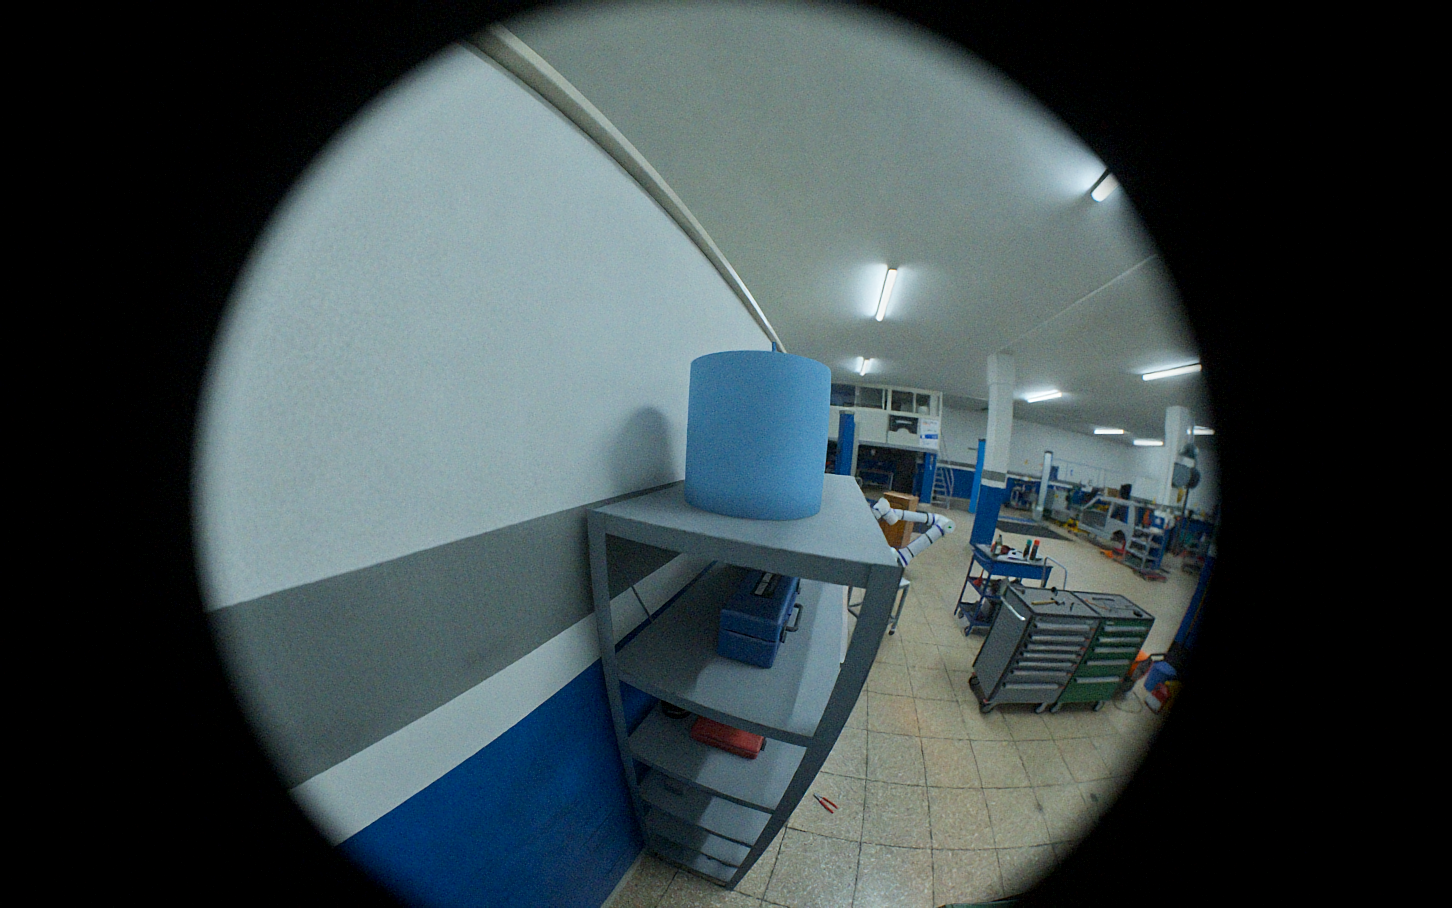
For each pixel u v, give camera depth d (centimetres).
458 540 26.2
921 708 153.5
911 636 241.5
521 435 32.8
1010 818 52.9
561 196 27.0
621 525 40.9
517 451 32.6
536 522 36.6
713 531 36.7
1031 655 110.1
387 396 17.3
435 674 22.2
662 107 95.5
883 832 75.6
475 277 21.9
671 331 59.7
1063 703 103.9
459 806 19.8
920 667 196.5
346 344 12.5
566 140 23.0
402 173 9.9
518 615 34.1
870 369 737.7
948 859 49.2
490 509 29.9
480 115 12.2
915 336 438.5
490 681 29.1
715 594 77.2
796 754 53.4
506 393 29.7
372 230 10.6
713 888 60.0
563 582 41.9
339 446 13.8
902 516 230.3
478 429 27.2
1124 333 134.1
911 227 178.2
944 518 211.8
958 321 328.9
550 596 39.5
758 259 298.0
